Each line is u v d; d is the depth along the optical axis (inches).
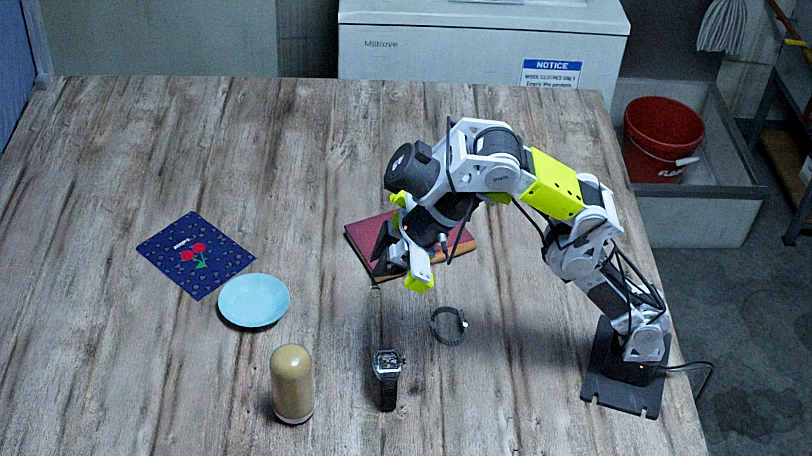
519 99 74.15
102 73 102.04
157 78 73.11
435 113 71.79
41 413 47.90
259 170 65.07
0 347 51.06
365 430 49.19
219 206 61.91
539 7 77.85
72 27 97.22
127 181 63.20
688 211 103.10
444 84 74.99
